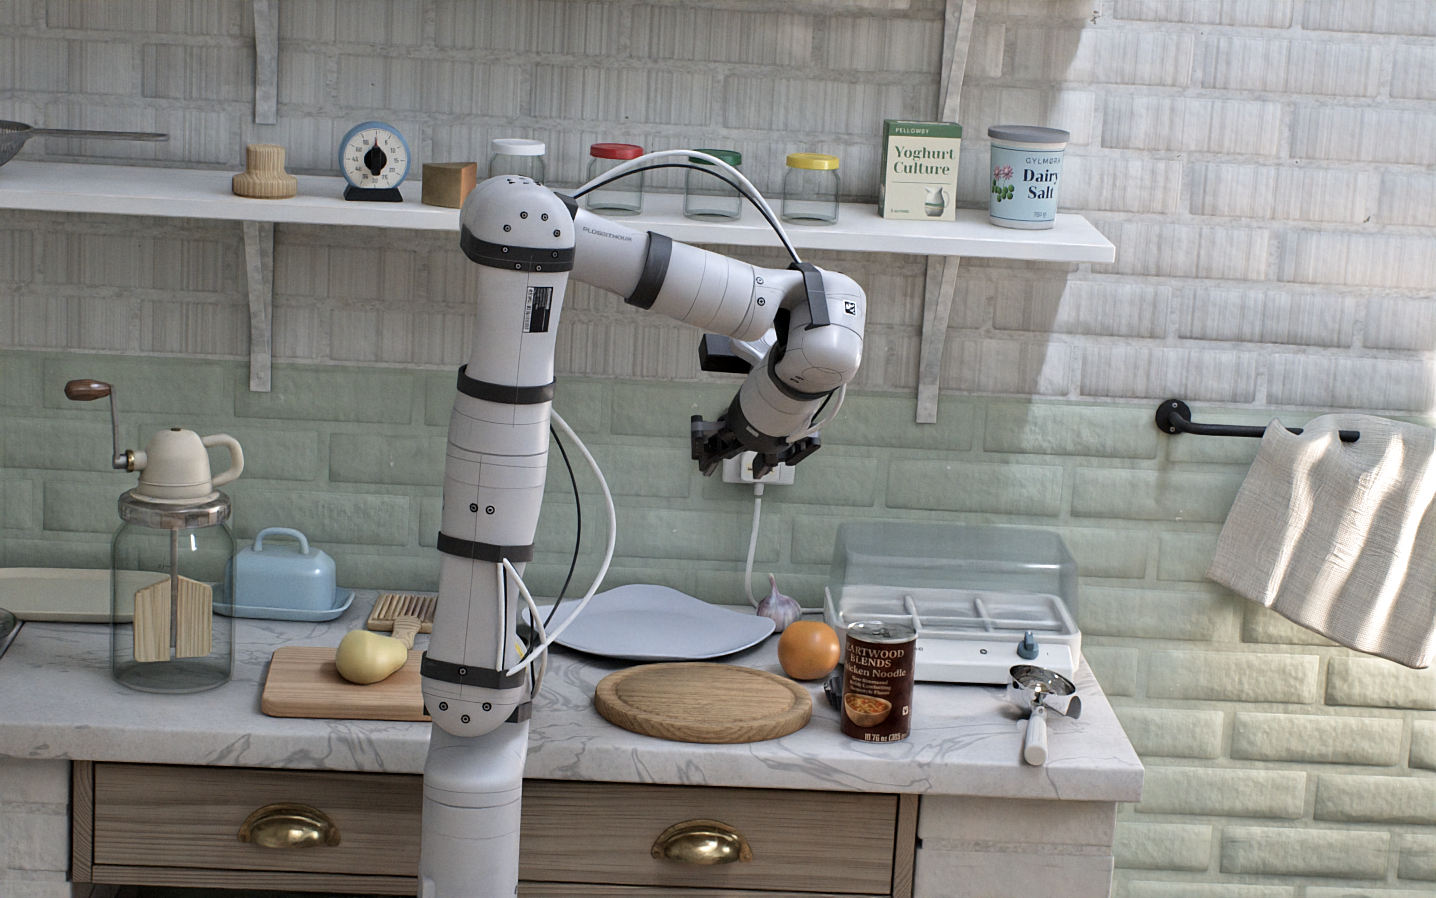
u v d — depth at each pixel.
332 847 3.159
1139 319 3.601
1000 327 3.597
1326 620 3.597
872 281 3.578
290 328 3.562
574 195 2.736
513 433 2.670
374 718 3.133
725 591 3.658
